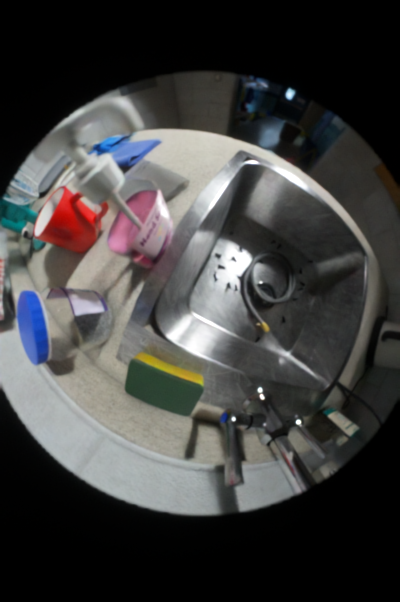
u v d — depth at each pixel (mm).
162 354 156
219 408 155
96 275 159
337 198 611
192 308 345
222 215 253
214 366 156
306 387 160
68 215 87
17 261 118
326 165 499
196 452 85
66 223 90
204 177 167
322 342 250
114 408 102
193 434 117
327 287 305
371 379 140
